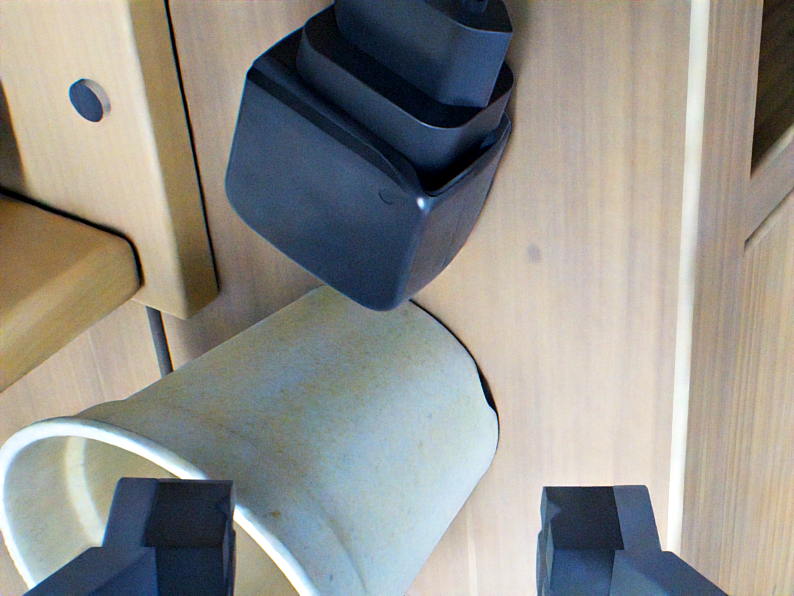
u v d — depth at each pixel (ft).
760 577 1.704
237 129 1.039
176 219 1.268
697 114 1.027
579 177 1.097
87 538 1.229
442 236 1.055
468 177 1.029
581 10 1.015
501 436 1.295
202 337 1.405
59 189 1.299
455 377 1.230
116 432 1.031
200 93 1.224
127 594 0.648
